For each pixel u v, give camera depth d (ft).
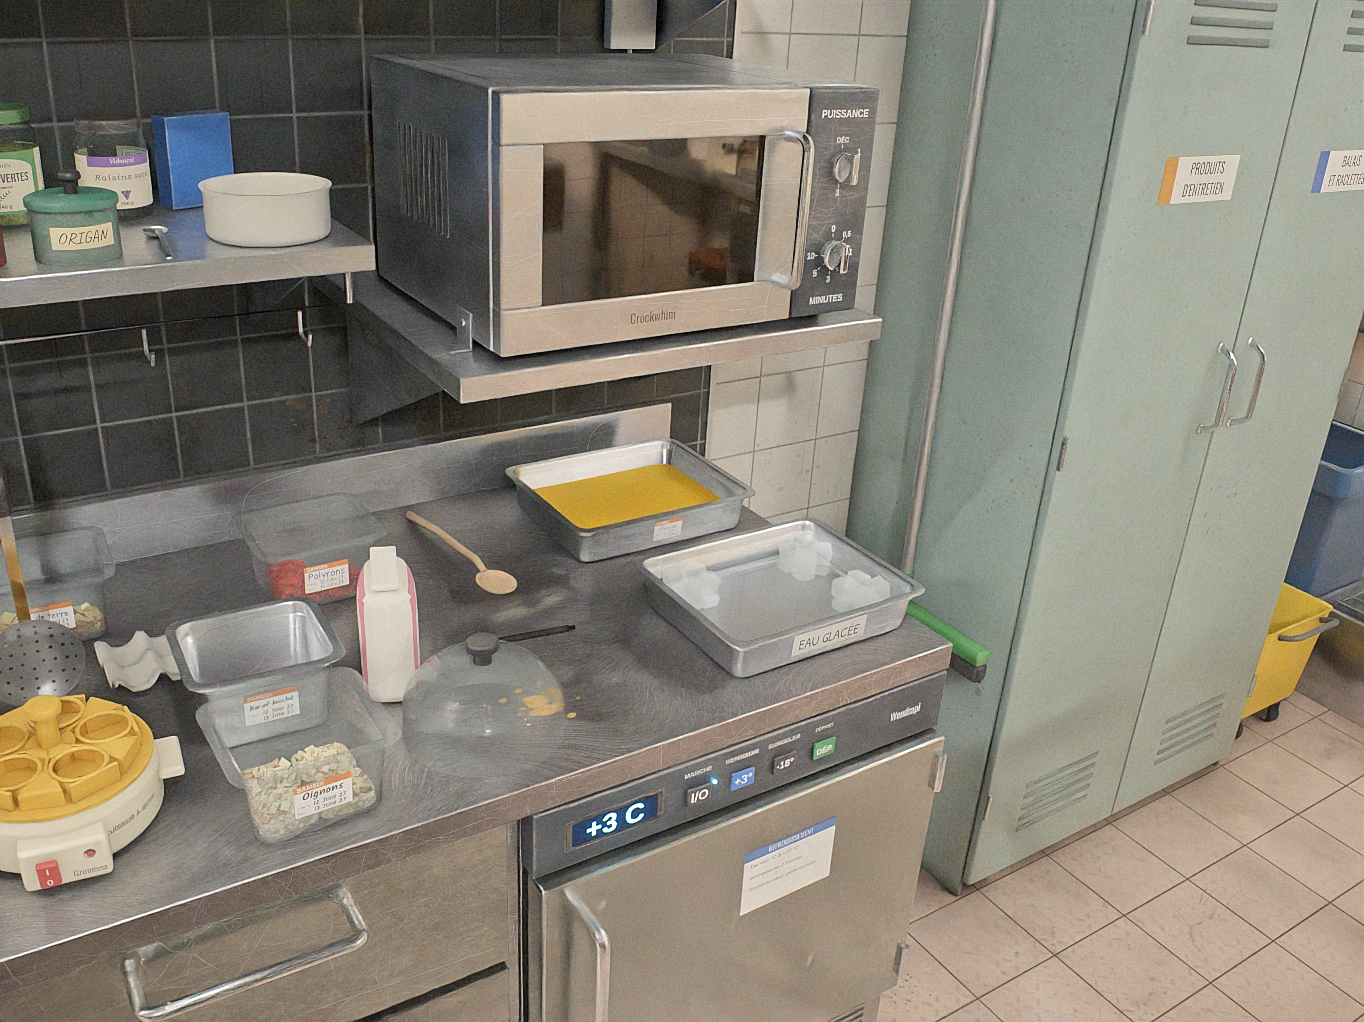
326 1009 4.224
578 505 6.260
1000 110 6.496
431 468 6.313
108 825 3.744
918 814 5.625
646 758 4.568
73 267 3.918
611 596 5.581
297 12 5.142
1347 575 11.108
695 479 6.612
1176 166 6.212
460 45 5.590
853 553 5.707
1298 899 8.189
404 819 4.104
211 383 5.576
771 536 5.847
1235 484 7.823
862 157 4.893
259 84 5.175
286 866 3.860
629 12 5.894
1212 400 7.274
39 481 5.317
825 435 7.901
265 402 5.756
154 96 4.965
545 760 4.446
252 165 5.294
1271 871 8.443
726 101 4.440
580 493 6.395
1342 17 6.516
